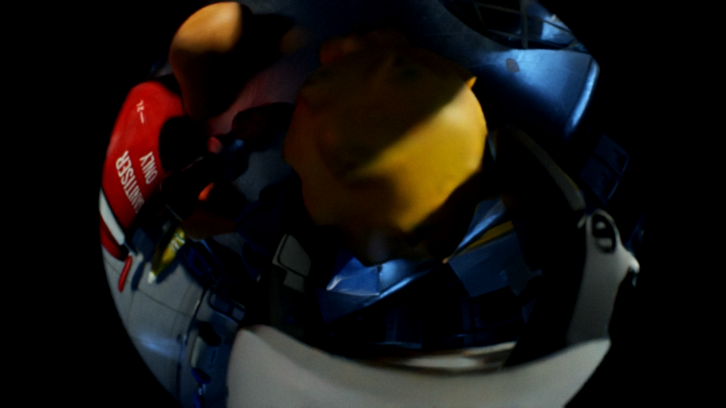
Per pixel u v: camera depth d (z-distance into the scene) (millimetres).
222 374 498
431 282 2097
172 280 251
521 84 57
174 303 240
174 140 85
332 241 84
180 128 87
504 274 407
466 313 1949
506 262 375
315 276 68
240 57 60
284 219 127
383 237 51
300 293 61
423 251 55
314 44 63
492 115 80
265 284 51
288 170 134
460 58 60
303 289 62
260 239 133
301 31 54
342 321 3266
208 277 488
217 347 429
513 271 351
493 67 57
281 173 137
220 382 418
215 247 390
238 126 83
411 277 227
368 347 51
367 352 54
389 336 2478
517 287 320
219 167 113
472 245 366
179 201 67
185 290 324
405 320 2687
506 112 75
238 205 177
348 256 143
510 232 307
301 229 68
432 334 2449
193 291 380
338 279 168
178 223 236
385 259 62
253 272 155
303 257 65
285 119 102
